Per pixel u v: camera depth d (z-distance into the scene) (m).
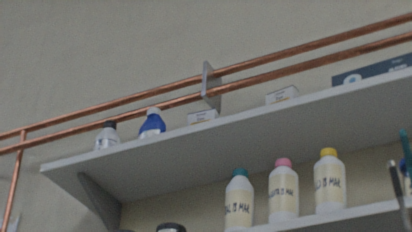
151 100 2.093
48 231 2.029
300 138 1.657
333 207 1.480
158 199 1.897
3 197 2.188
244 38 2.040
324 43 1.829
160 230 1.672
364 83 1.503
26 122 2.314
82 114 2.131
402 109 1.550
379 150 1.659
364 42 1.833
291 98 1.683
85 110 2.125
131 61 2.220
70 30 2.446
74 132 2.061
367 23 1.859
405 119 1.578
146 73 2.161
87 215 1.989
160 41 2.202
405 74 1.466
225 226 1.586
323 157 1.565
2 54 2.566
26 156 2.232
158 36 2.218
